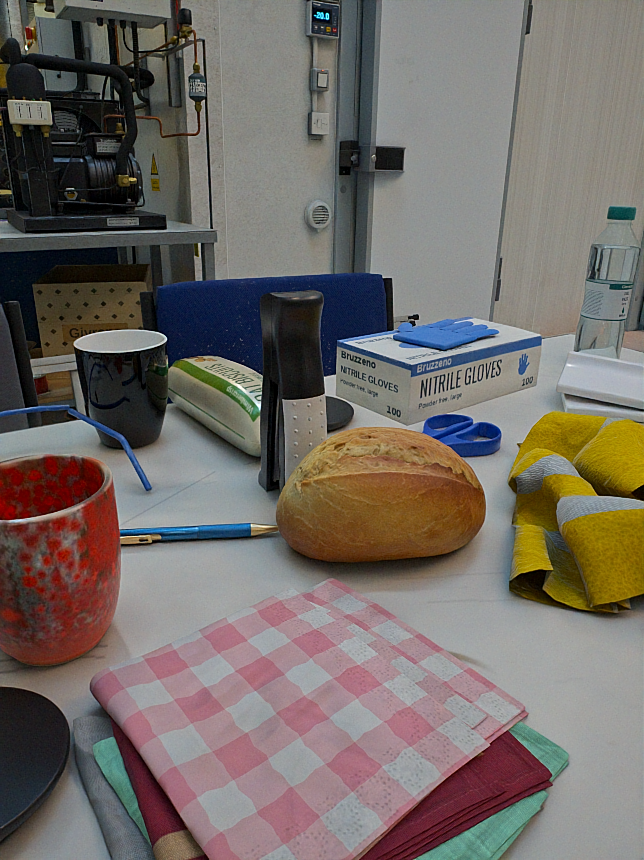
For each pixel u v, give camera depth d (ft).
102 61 11.061
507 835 0.795
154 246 9.398
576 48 10.842
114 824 0.805
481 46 9.336
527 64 10.433
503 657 1.134
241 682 0.993
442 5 8.789
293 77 8.544
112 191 7.421
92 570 1.034
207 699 0.960
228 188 8.615
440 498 1.309
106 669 1.002
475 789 0.841
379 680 1.007
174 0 7.647
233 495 1.688
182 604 1.259
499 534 1.526
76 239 6.724
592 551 1.261
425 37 8.826
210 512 1.602
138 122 9.854
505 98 9.877
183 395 2.152
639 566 1.243
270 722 0.921
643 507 1.254
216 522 1.557
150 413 1.914
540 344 2.541
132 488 1.715
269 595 1.292
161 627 1.194
